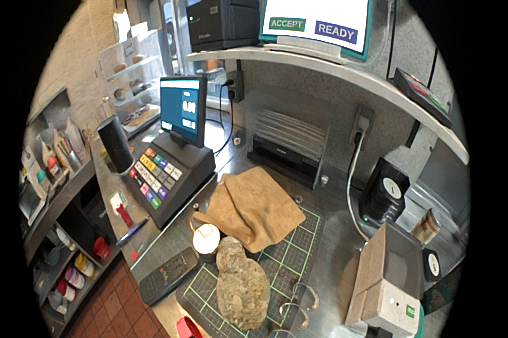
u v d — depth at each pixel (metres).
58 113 0.656
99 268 1.024
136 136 0.759
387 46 0.206
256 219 0.343
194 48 0.351
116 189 0.500
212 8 0.251
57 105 0.619
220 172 0.513
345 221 0.376
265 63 0.463
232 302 0.214
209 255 0.302
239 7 0.275
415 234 0.274
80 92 0.800
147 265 0.328
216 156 0.567
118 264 1.218
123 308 0.974
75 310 0.737
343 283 0.283
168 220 0.408
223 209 0.419
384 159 0.336
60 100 0.632
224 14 0.257
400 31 0.157
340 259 0.317
